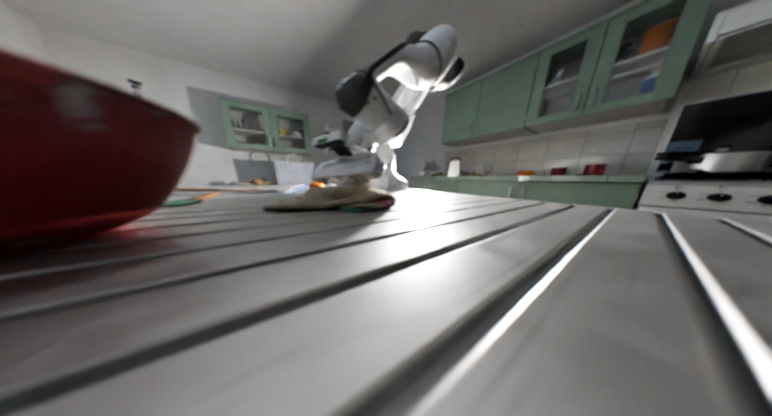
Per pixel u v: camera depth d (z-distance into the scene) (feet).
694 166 2.575
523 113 4.133
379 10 3.577
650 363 0.165
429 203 1.255
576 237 0.598
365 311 0.225
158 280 0.287
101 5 3.544
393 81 6.169
